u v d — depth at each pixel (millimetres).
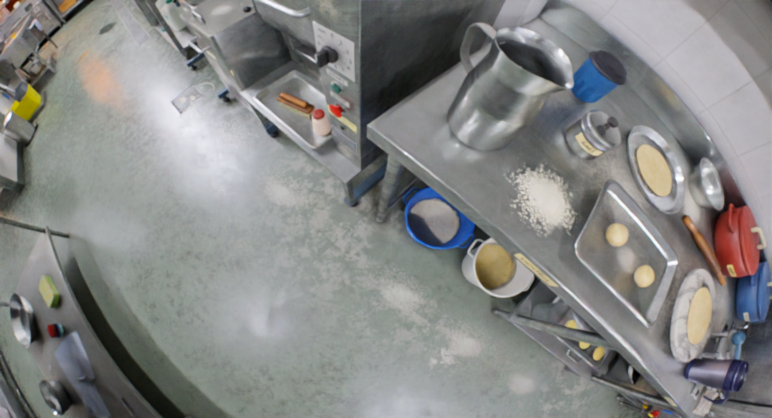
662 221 431
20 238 899
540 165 430
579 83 447
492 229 405
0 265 752
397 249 1222
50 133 1182
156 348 946
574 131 424
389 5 313
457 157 418
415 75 588
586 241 398
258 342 1040
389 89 555
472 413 1011
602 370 904
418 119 432
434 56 569
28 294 657
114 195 1141
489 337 1136
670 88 441
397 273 1192
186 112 1328
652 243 412
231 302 1079
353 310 1128
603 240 402
